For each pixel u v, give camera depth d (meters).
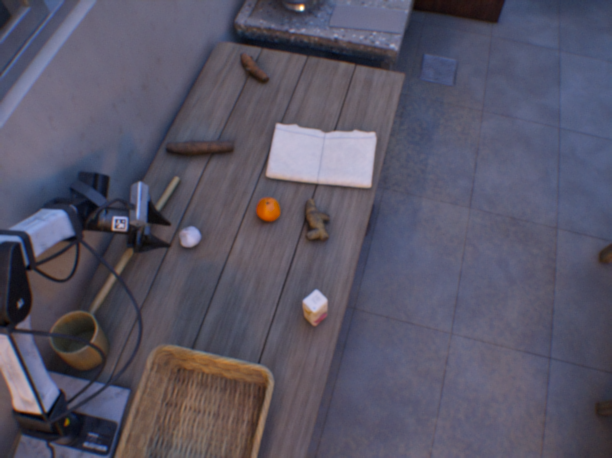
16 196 0.813
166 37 1.178
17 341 0.699
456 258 1.960
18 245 0.668
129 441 0.819
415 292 1.896
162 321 1.025
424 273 1.933
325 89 1.326
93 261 1.103
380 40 1.444
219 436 0.905
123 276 1.077
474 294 1.884
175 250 1.105
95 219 0.904
